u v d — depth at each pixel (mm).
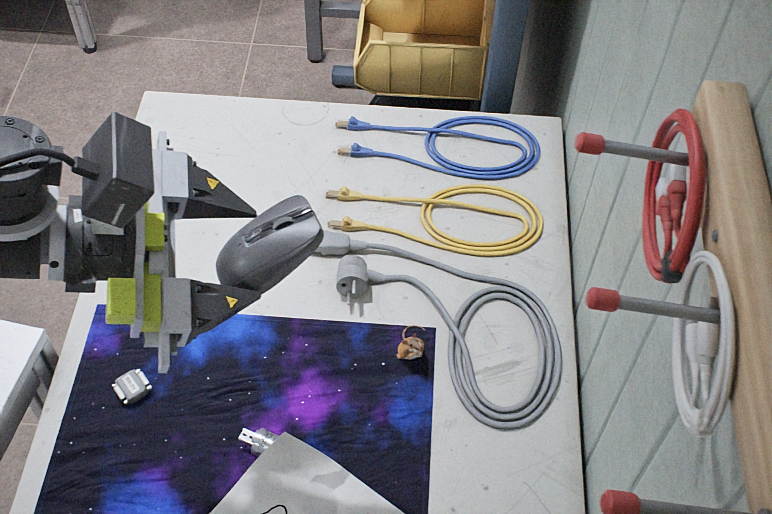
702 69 682
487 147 1246
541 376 1033
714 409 494
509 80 1284
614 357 899
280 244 749
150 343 719
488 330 1075
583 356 1052
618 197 930
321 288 1105
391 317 1083
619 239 912
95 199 639
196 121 1264
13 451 1880
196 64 2568
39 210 659
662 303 488
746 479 458
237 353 1049
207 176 769
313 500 948
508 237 1156
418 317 1083
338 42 2634
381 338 1064
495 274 1122
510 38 1225
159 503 943
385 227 1154
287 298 1096
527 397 1017
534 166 1228
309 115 1275
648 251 621
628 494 420
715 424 500
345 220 1145
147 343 718
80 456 972
